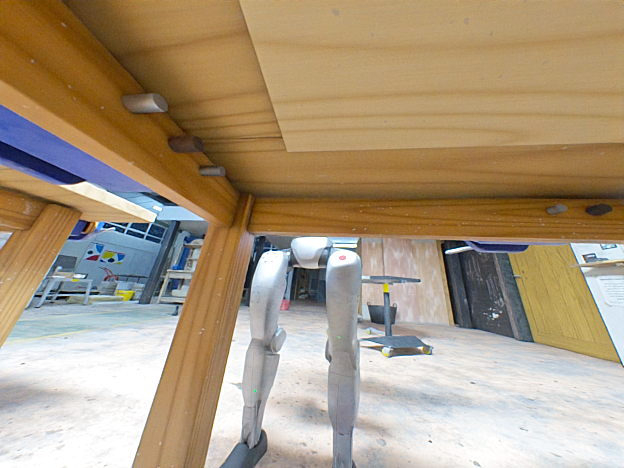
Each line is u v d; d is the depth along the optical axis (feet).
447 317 11.711
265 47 0.546
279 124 0.799
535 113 0.687
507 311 8.861
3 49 0.398
